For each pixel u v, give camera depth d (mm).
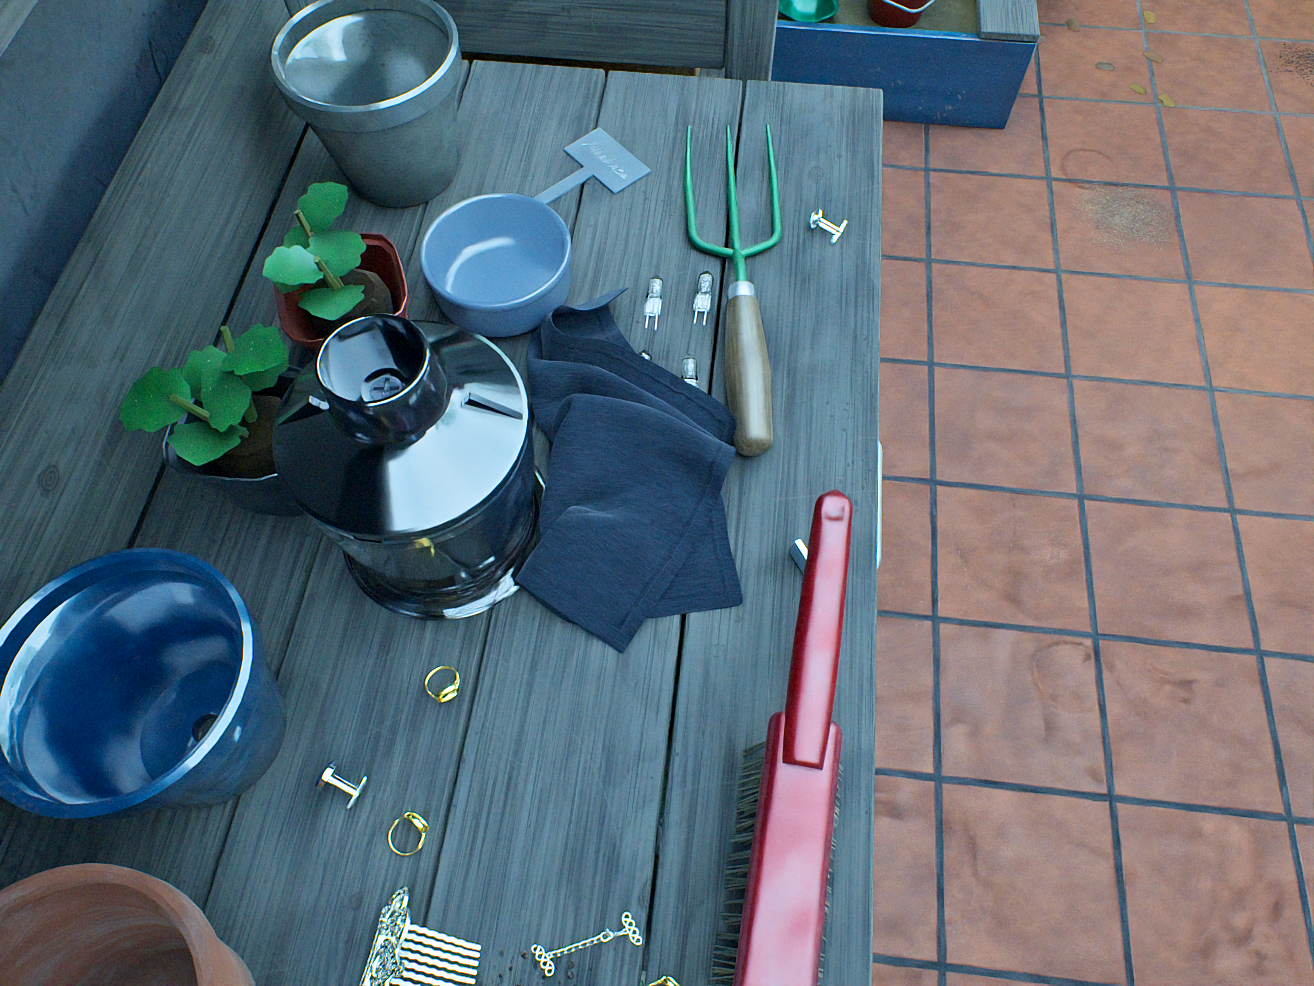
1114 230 1826
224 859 490
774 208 691
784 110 749
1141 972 1227
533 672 536
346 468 450
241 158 659
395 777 509
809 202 703
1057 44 2083
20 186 535
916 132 1957
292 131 728
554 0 776
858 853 489
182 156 592
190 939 375
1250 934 1247
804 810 439
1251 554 1503
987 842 1303
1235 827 1310
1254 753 1357
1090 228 1829
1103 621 1453
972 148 1934
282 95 618
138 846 494
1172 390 1651
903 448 1600
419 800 503
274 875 486
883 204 1863
